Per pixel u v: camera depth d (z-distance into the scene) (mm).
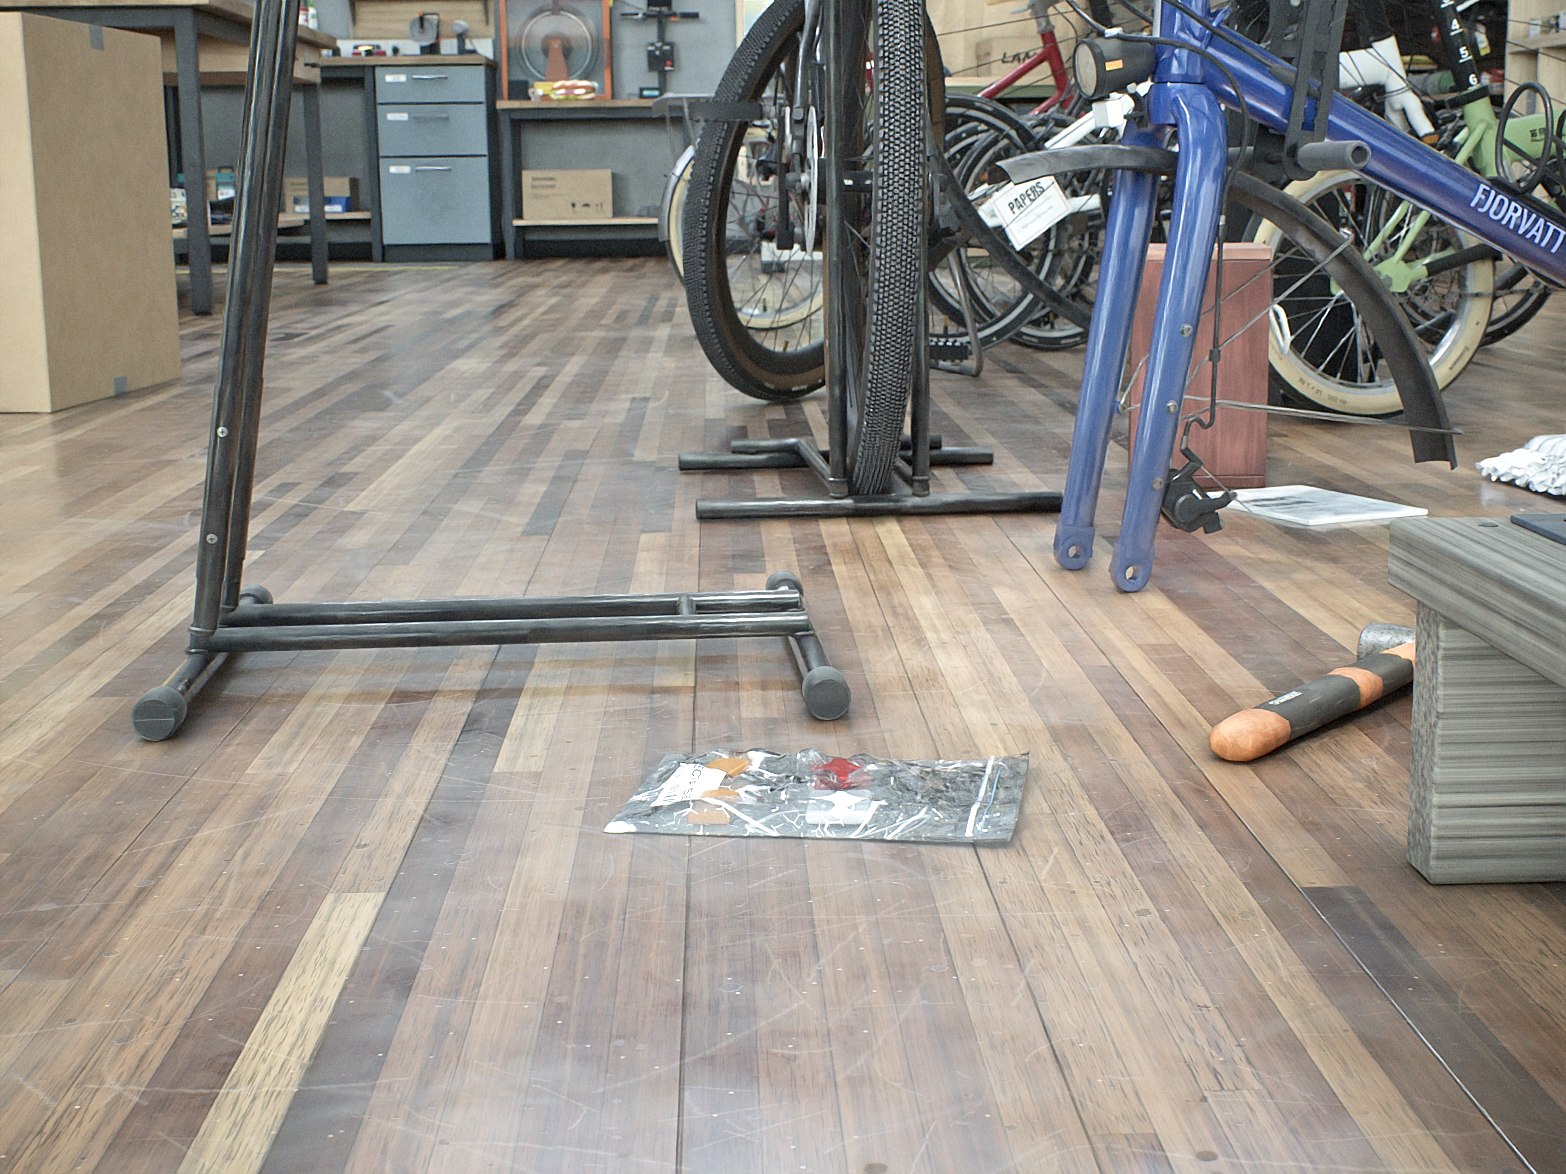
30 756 1360
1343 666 1558
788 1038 898
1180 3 1771
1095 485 1943
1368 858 1122
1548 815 1072
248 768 1325
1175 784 1263
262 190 1484
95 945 1019
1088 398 1927
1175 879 1093
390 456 2835
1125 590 1840
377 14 10105
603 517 2296
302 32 7077
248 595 1743
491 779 1293
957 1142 799
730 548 2092
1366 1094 835
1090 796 1241
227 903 1076
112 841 1181
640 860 1135
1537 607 896
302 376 4041
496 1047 892
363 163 10248
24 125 3365
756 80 3100
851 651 1629
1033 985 953
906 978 963
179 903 1077
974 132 4701
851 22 2512
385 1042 899
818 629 1711
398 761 1337
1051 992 944
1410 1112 819
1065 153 1809
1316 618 1726
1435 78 8572
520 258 10157
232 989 961
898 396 2131
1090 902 1060
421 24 9700
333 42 7654
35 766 1337
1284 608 1768
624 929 1031
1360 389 3070
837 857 1136
